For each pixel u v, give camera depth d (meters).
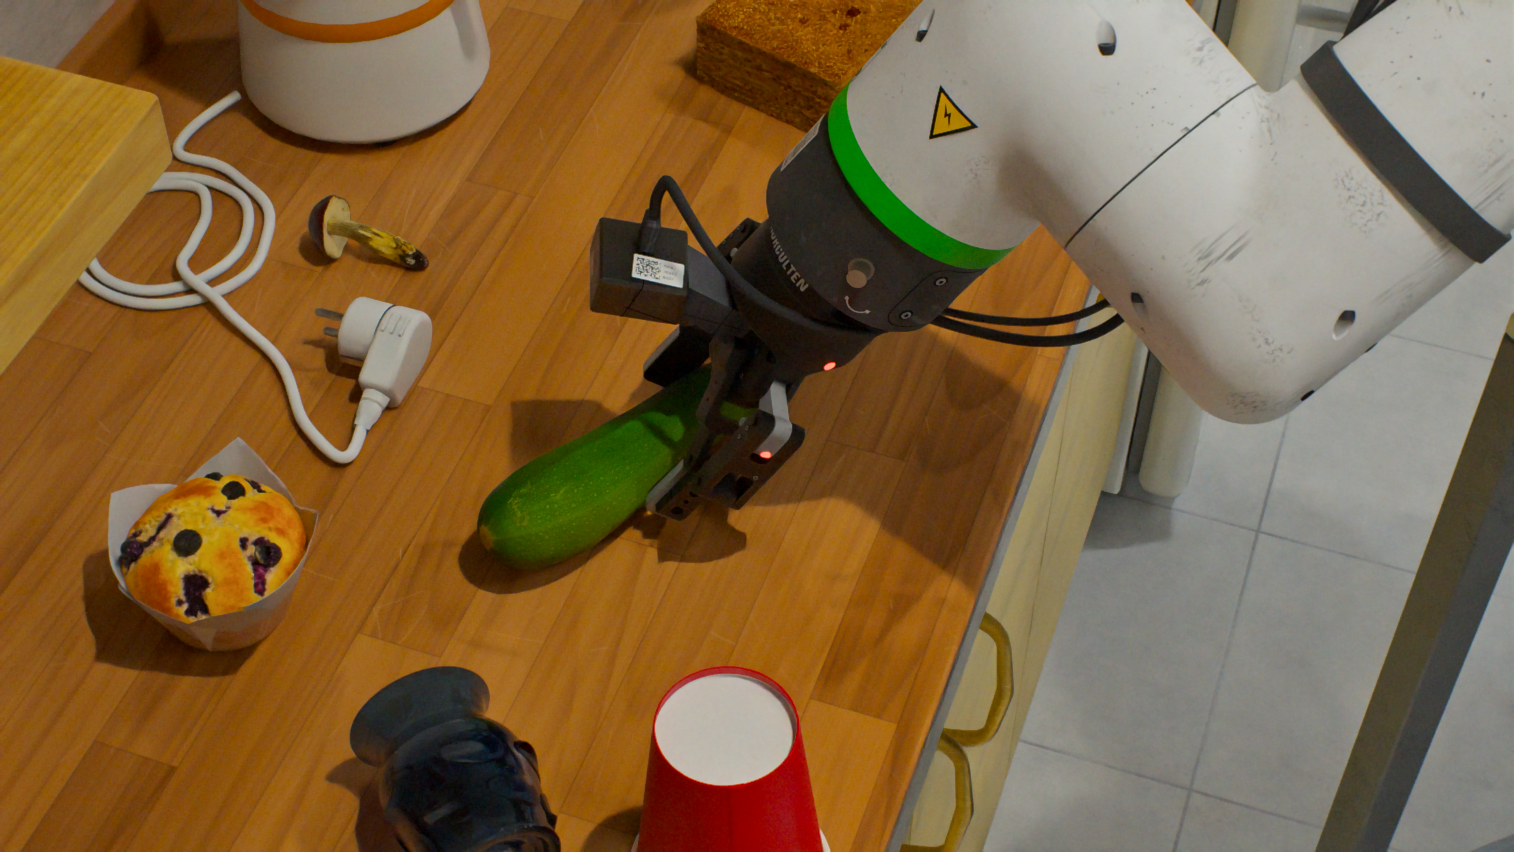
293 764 1.021
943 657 1.065
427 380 1.182
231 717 1.038
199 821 1.000
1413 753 1.538
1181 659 2.180
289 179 1.287
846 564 1.102
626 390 1.179
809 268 0.987
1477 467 1.330
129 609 1.079
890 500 1.130
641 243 1.025
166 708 1.041
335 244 1.240
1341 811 1.616
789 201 0.990
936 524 1.120
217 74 1.350
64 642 1.065
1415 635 1.450
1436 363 2.451
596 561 1.102
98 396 1.172
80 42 1.306
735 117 1.328
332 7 1.226
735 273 0.998
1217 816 2.060
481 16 1.323
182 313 1.214
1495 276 2.544
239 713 1.039
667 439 1.105
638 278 1.017
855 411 1.170
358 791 1.011
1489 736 2.123
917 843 1.367
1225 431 2.381
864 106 0.954
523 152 1.305
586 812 1.005
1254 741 2.116
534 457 1.147
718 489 1.053
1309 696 2.152
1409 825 2.056
